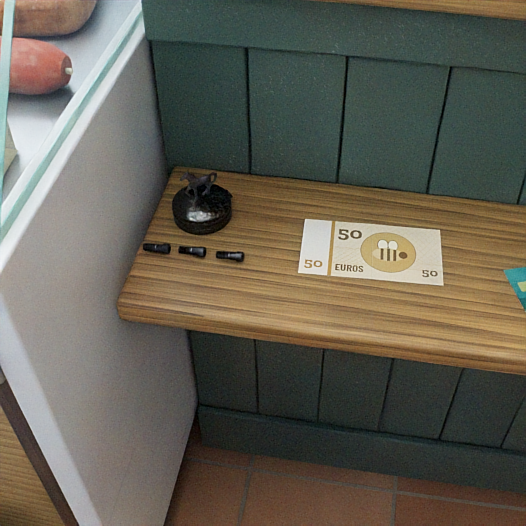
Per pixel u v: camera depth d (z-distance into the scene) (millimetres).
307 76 697
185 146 789
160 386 933
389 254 704
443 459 1138
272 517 1157
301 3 629
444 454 1126
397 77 679
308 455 1205
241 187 779
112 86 633
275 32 655
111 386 734
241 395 1133
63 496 769
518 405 1021
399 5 578
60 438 617
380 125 722
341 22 636
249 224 737
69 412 626
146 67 718
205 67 710
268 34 658
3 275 477
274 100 724
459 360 632
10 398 627
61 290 578
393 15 621
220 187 748
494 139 708
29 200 523
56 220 552
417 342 630
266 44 666
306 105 721
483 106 683
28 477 770
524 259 699
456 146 723
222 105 740
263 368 1068
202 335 1036
